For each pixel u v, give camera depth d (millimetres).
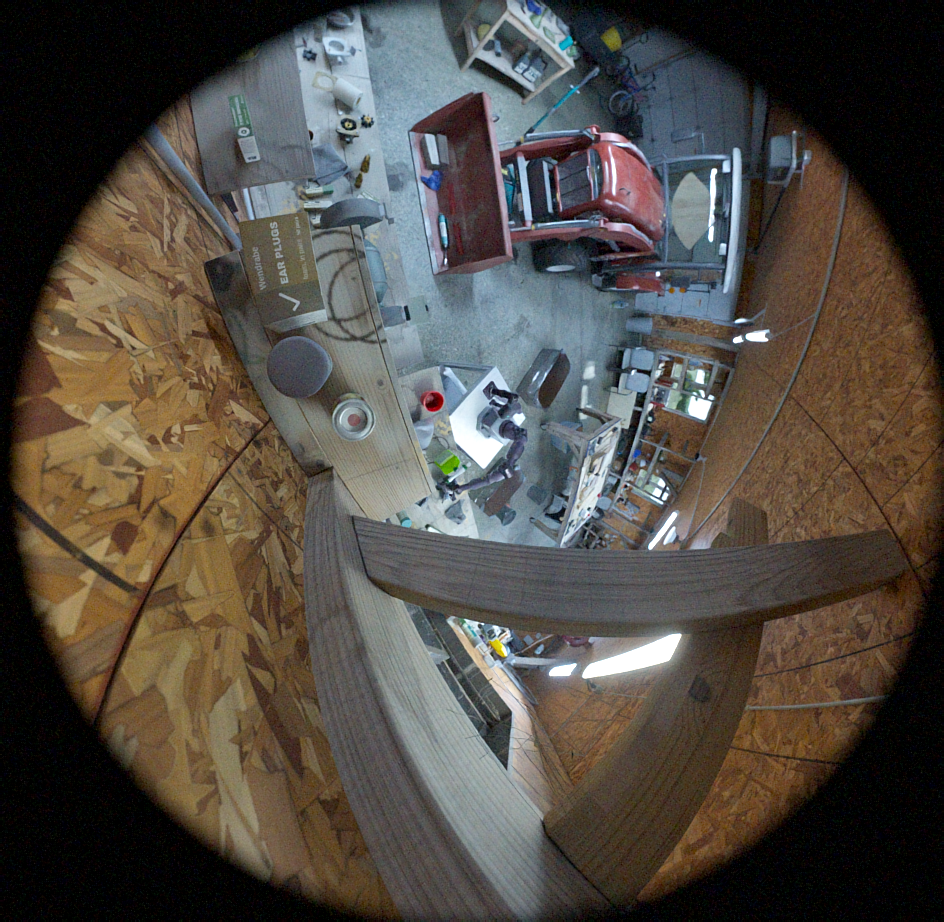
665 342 3723
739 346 2277
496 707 700
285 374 152
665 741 92
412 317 946
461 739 130
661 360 3612
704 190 628
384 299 822
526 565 244
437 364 1876
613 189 762
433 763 76
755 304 1452
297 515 255
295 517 246
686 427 4161
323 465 378
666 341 3692
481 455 1555
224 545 101
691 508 2143
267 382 255
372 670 120
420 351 1060
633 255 1467
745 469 948
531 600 207
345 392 352
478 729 569
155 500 55
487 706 701
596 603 189
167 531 57
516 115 784
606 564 223
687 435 4211
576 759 468
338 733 76
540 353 2633
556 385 2617
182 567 59
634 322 3713
